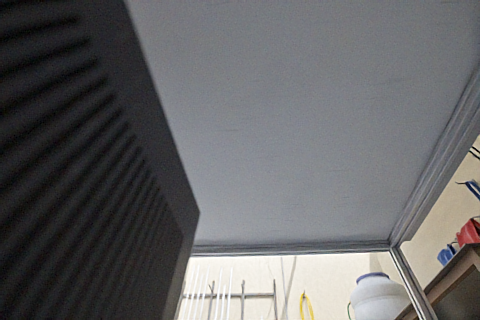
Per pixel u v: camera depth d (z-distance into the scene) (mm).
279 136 545
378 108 492
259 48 423
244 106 498
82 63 112
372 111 497
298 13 386
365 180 628
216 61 440
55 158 94
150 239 167
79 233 104
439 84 455
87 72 115
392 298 2128
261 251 823
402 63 432
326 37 408
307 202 692
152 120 181
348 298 2792
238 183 648
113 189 129
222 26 401
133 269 143
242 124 527
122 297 131
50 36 95
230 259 3371
